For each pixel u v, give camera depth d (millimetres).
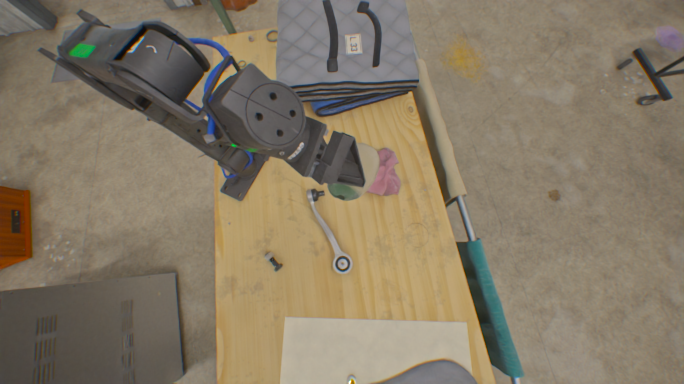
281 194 720
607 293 1401
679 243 1466
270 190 725
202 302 1455
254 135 209
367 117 785
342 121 784
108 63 228
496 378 1302
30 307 786
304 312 628
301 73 689
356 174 367
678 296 1385
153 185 1678
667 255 1449
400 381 568
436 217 687
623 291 1401
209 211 1613
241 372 594
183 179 1684
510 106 1768
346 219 693
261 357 602
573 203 1554
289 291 644
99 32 300
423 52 1929
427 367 576
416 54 933
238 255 674
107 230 1598
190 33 2061
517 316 1383
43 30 2126
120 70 218
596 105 1749
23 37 2110
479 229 1527
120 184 1688
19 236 1540
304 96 706
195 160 1722
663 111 1719
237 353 606
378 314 622
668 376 1279
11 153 1785
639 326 1349
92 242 1578
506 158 1655
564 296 1404
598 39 1914
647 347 1319
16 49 2073
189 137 500
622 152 1642
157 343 1210
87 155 1760
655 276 1418
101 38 291
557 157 1646
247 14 2102
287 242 680
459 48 1929
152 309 1237
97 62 259
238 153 607
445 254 658
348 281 646
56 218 1632
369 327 613
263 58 866
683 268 1426
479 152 1673
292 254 670
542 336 1351
